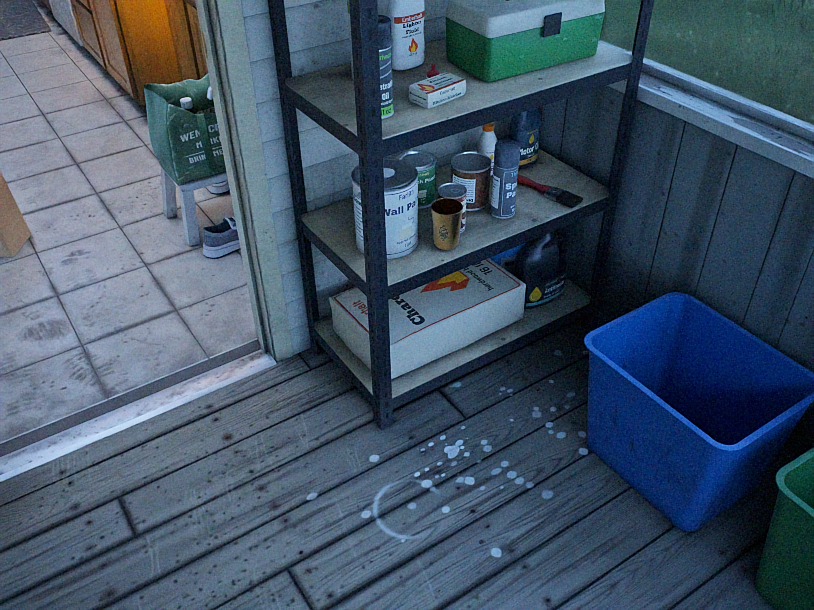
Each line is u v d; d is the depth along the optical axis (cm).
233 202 206.2
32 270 268.8
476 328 215.9
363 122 151.6
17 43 448.3
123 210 299.6
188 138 262.1
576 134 220.1
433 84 168.2
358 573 174.0
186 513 187.5
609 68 183.2
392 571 174.3
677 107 184.7
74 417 213.5
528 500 189.1
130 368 228.6
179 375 226.2
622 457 189.0
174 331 241.7
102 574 174.8
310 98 171.9
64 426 210.9
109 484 194.8
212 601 169.1
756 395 184.6
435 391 219.1
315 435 206.7
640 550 177.6
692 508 173.8
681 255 202.9
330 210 206.3
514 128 214.5
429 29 198.2
